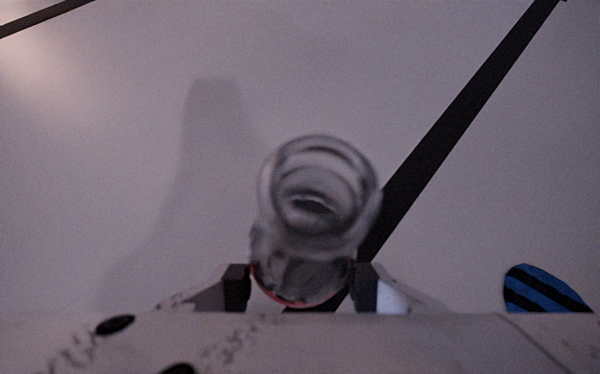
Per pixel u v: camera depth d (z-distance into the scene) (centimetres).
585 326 5.8
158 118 26.4
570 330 5.7
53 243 20.3
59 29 32.9
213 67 30.2
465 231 21.5
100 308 18.3
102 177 23.1
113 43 31.8
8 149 24.3
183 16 34.8
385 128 26.5
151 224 21.2
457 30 34.7
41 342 5.5
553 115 27.9
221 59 30.9
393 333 5.6
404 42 33.2
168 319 6.2
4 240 20.3
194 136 25.5
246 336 5.6
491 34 34.5
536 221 22.1
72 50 31.0
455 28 34.9
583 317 6.2
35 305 18.2
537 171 24.5
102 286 18.9
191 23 34.1
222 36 32.9
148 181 23.0
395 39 33.5
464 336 5.5
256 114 27.0
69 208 21.7
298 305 9.6
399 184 23.5
